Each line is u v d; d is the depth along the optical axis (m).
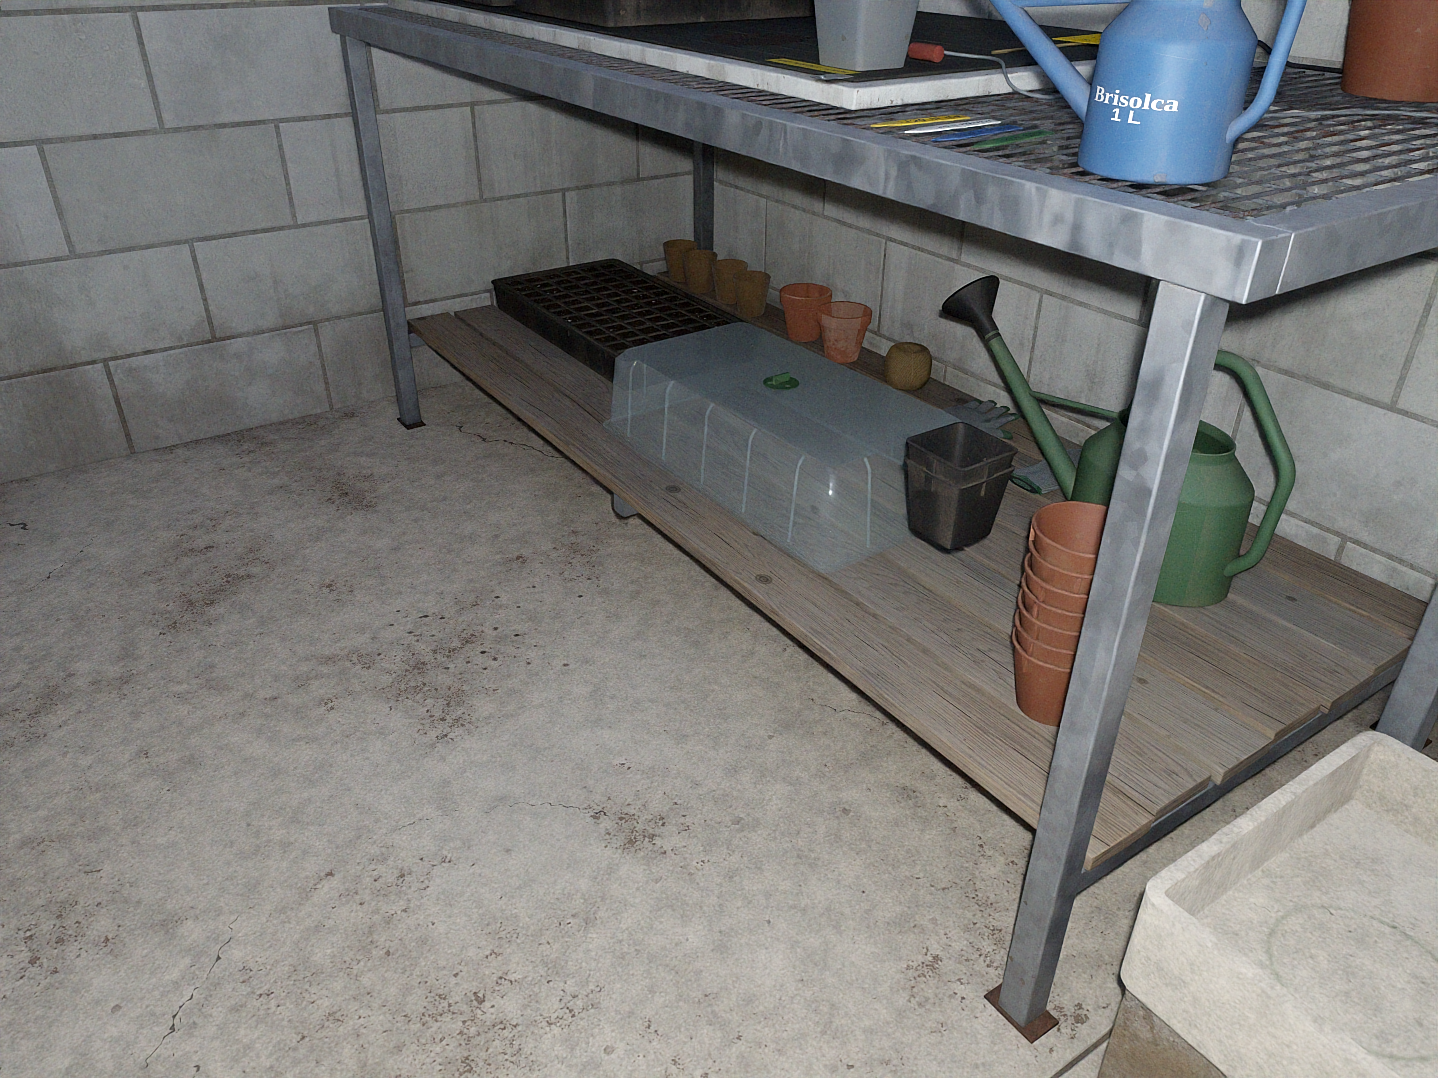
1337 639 1.282
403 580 1.774
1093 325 1.777
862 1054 1.052
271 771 1.384
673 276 2.453
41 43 1.798
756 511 1.537
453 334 2.147
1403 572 1.472
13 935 1.162
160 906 1.197
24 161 1.854
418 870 1.246
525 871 1.246
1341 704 1.219
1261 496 1.616
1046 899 0.985
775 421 1.803
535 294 2.196
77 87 1.852
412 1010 1.089
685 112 1.094
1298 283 0.686
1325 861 0.983
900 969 1.137
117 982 1.113
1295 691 1.196
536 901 1.209
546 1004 1.096
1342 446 1.492
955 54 1.190
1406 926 0.922
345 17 1.854
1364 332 1.424
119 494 2.018
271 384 2.259
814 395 1.900
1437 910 0.937
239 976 1.121
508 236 2.419
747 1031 1.072
